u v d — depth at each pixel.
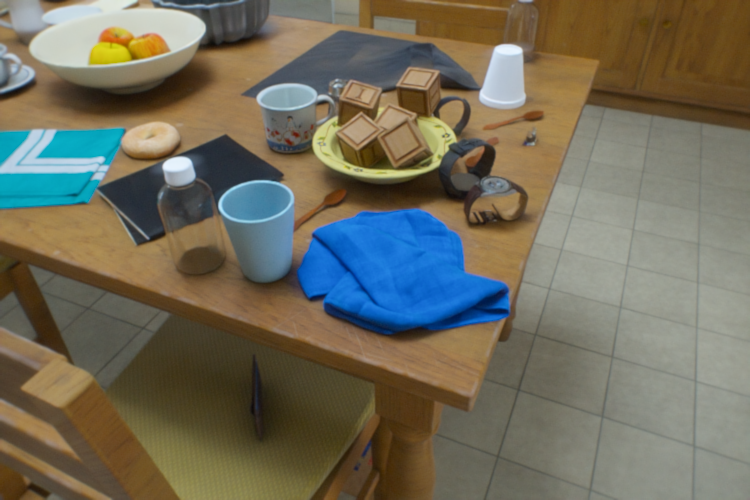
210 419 0.893
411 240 0.709
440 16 1.478
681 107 2.613
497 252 0.723
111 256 0.724
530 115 1.006
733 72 2.432
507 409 1.451
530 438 1.387
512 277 0.687
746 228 2.015
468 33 2.780
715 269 1.850
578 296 1.763
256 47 1.274
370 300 0.636
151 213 0.774
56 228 0.770
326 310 0.640
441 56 1.182
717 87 2.487
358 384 0.942
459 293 0.637
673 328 1.657
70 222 0.780
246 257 0.654
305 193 0.829
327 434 0.871
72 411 0.343
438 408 0.701
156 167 0.859
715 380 1.514
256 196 0.684
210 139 0.954
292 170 0.877
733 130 2.562
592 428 1.407
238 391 0.933
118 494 0.427
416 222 0.733
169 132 0.918
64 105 1.057
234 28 1.245
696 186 2.220
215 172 0.850
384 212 0.749
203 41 1.259
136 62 0.975
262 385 0.942
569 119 0.998
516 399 1.475
